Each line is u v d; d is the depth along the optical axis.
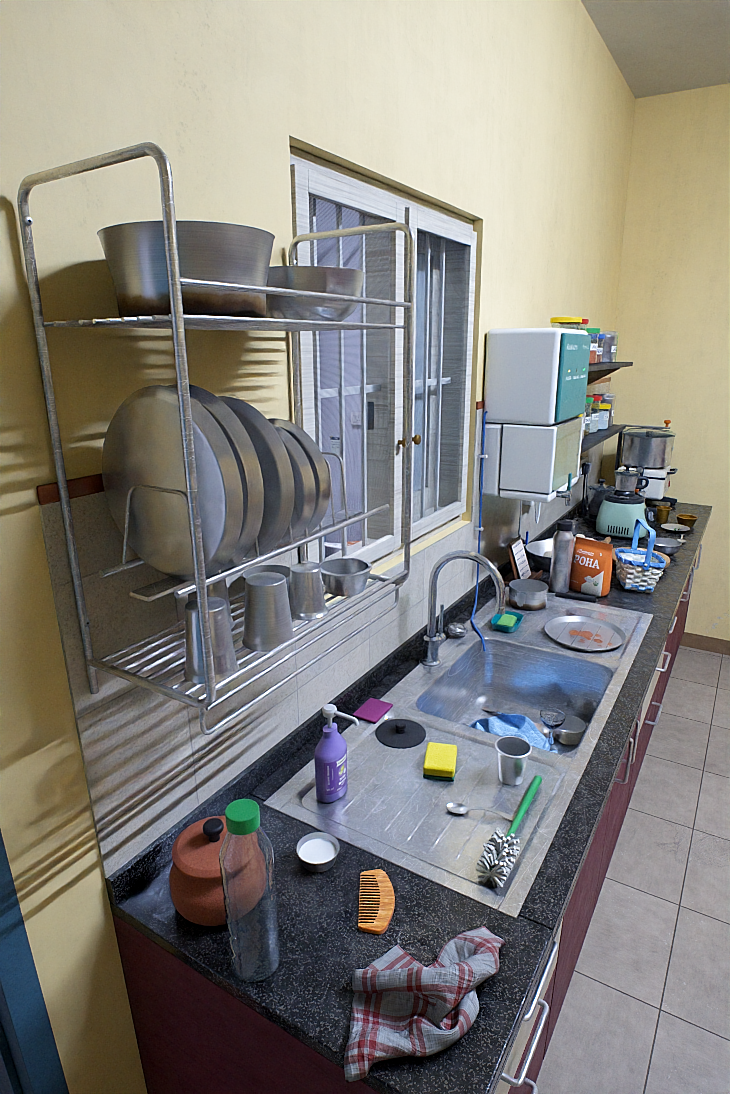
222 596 0.963
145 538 0.824
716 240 3.126
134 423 0.777
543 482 1.953
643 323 3.404
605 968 1.784
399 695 1.593
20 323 0.740
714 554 3.522
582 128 2.462
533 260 2.206
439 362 1.746
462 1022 0.775
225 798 1.184
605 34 2.479
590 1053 1.560
